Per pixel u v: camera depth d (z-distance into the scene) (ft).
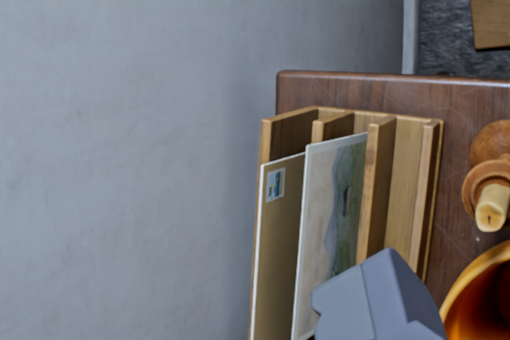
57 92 1.202
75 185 1.275
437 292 1.759
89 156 1.308
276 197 1.525
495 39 3.925
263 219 1.488
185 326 1.737
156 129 1.529
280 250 1.586
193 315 1.774
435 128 1.562
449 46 4.129
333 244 1.621
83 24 1.251
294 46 2.298
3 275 1.108
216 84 1.785
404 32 3.990
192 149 1.695
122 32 1.371
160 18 1.500
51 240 1.221
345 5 2.822
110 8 1.324
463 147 1.666
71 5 1.212
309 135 1.718
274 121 1.482
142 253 1.518
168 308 1.647
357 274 0.329
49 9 1.157
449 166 1.689
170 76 1.565
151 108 1.502
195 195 1.730
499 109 1.612
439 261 1.742
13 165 1.113
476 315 1.544
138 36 1.426
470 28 4.055
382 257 0.325
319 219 1.537
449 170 1.691
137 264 1.502
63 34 1.200
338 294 0.328
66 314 1.276
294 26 2.282
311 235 1.518
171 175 1.609
